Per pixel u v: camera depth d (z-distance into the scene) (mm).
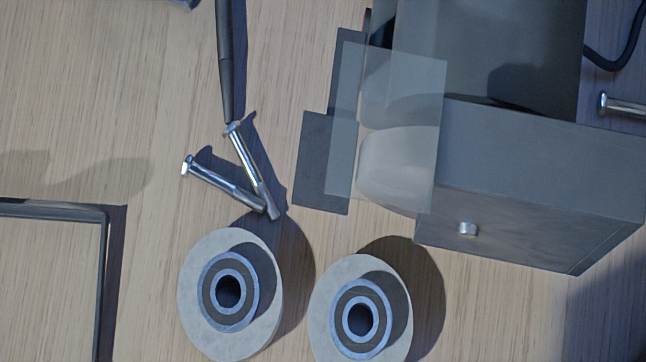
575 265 741
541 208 618
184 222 850
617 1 873
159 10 877
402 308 815
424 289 839
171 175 856
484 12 654
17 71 870
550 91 657
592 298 837
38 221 851
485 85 646
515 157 614
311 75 867
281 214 850
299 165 712
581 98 861
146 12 877
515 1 654
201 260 823
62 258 847
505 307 836
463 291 839
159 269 844
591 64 865
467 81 648
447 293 839
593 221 622
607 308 835
